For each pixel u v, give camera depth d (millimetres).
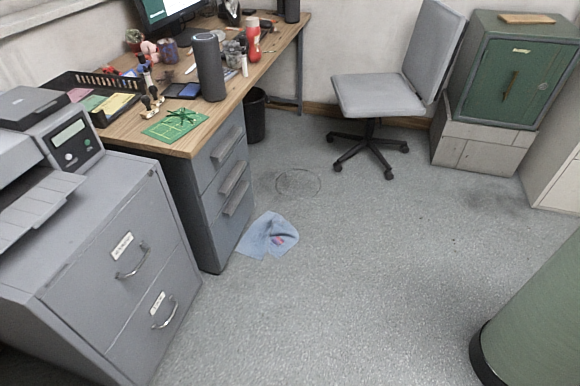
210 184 1139
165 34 1724
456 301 1336
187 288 1283
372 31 1975
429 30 1599
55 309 690
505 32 1427
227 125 1183
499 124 1699
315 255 1520
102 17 1392
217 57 1046
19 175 740
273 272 1456
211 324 1283
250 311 1321
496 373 1039
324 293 1375
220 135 1143
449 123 1790
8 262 690
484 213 1696
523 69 1500
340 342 1223
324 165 2014
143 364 1069
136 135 996
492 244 1547
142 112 1058
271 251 1538
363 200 1783
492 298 1343
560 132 1581
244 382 1127
